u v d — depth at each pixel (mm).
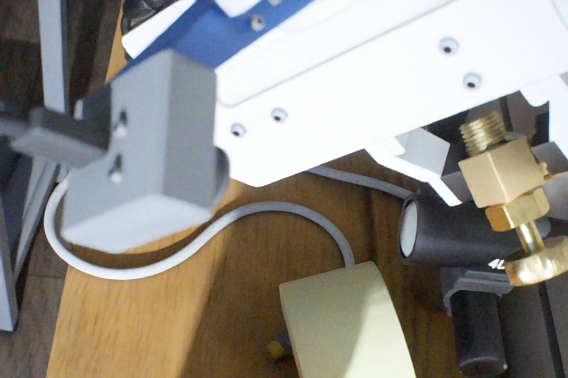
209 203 177
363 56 278
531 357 491
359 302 403
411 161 320
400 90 283
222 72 307
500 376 517
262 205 559
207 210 176
